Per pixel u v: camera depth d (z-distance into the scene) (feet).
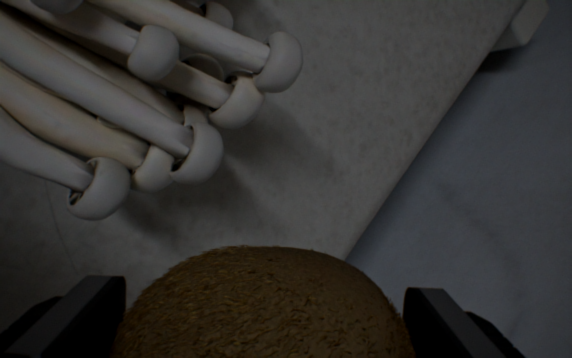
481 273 0.975
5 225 0.587
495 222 1.043
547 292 0.875
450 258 1.043
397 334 0.312
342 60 0.858
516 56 1.414
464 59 1.038
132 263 0.669
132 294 0.671
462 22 1.030
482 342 0.285
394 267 1.112
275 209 0.792
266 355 0.280
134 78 0.514
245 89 0.534
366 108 0.893
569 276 0.873
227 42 0.493
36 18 0.465
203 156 0.452
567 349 0.793
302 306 0.293
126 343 0.306
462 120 1.347
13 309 0.595
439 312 0.322
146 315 0.310
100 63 0.492
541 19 1.259
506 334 0.863
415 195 1.241
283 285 0.304
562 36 1.360
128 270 0.667
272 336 0.284
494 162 1.167
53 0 0.367
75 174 0.449
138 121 0.444
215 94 0.534
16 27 0.411
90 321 0.302
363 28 0.882
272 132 0.784
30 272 0.603
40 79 0.418
